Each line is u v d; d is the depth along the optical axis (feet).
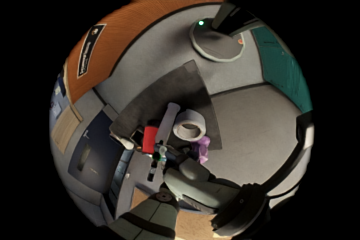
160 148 0.329
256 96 1.747
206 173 0.204
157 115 0.940
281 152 0.524
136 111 0.942
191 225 0.538
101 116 3.779
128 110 0.950
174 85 0.629
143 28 0.926
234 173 1.016
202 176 0.195
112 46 0.853
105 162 3.316
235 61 1.783
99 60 0.904
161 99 0.758
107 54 1.012
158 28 1.169
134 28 0.695
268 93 1.437
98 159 2.879
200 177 0.193
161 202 0.264
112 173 3.553
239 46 0.926
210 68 2.326
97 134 3.300
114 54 1.347
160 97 0.742
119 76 2.825
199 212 0.730
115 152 4.348
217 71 2.343
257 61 1.293
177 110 0.752
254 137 1.182
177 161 0.263
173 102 0.767
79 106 2.022
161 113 0.905
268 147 0.832
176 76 0.563
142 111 0.926
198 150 0.935
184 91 0.659
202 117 0.817
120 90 3.535
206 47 1.302
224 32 0.720
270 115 1.111
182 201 1.059
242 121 1.609
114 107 4.734
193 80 0.569
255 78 1.904
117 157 4.445
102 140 3.598
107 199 1.667
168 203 0.270
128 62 2.290
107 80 2.915
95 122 3.257
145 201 0.229
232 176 1.000
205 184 0.173
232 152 1.313
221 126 1.894
